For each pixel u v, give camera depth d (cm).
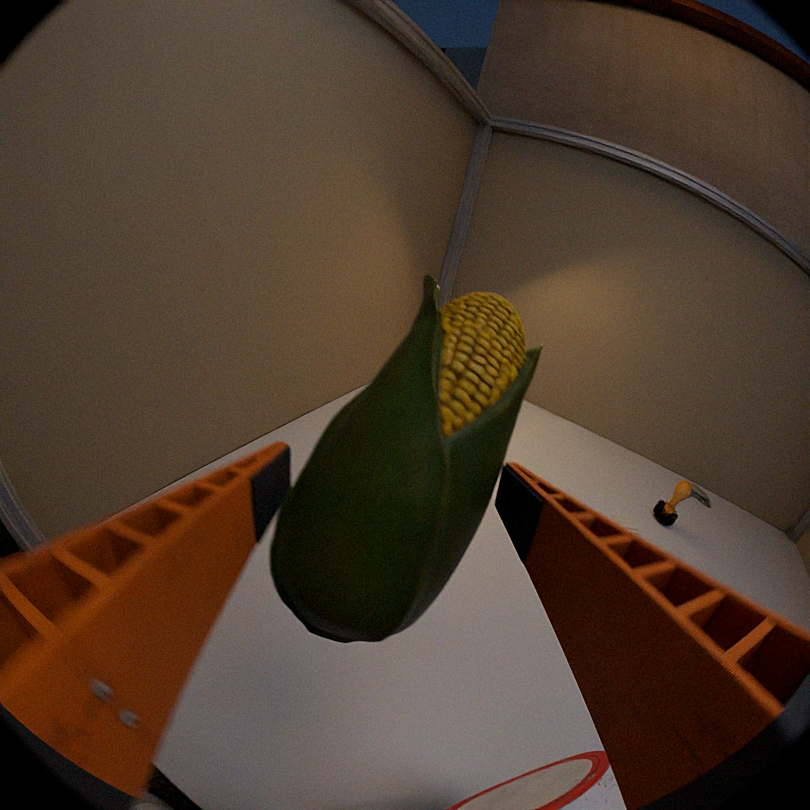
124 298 28.7
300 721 21.2
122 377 32.2
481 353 9.9
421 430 8.3
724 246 58.2
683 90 48.9
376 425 8.7
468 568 46.6
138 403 35.7
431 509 7.7
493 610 40.0
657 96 57.2
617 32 49.0
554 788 6.5
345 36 30.9
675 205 63.2
